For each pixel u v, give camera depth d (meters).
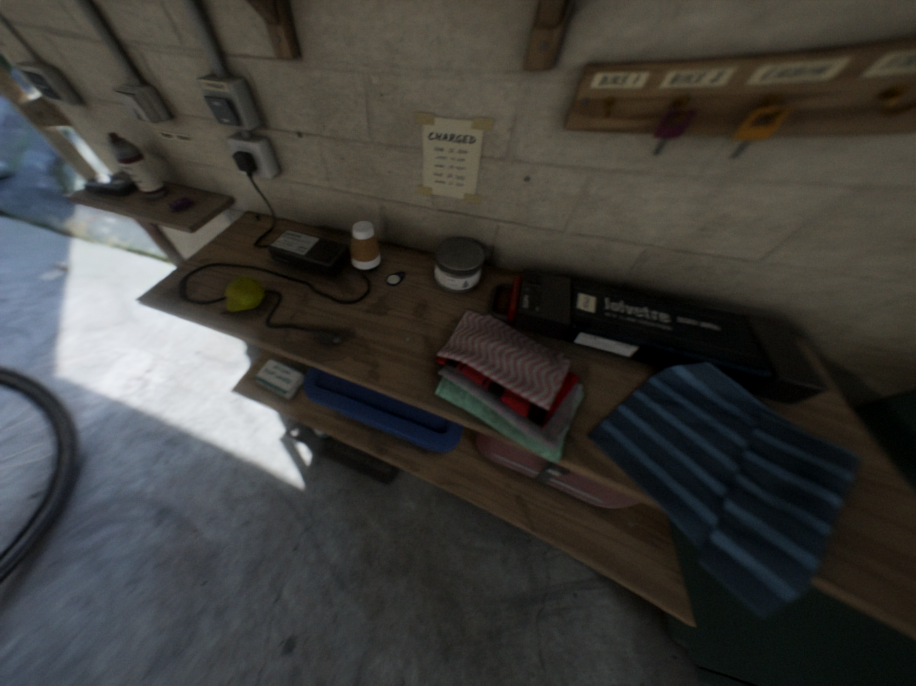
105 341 1.687
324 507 1.138
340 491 1.165
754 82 0.376
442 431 0.718
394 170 0.633
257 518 1.133
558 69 0.433
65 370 1.588
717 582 0.818
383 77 0.522
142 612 1.026
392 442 0.883
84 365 1.598
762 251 0.500
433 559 1.037
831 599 0.629
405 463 0.847
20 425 1.429
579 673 0.908
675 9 0.371
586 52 0.413
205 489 1.203
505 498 0.789
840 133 0.386
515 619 0.958
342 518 1.114
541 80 0.447
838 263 0.483
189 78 0.676
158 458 1.287
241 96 0.620
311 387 0.798
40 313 1.845
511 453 0.761
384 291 0.670
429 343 0.577
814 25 0.356
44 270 2.089
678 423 0.471
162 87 0.721
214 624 0.992
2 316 1.847
